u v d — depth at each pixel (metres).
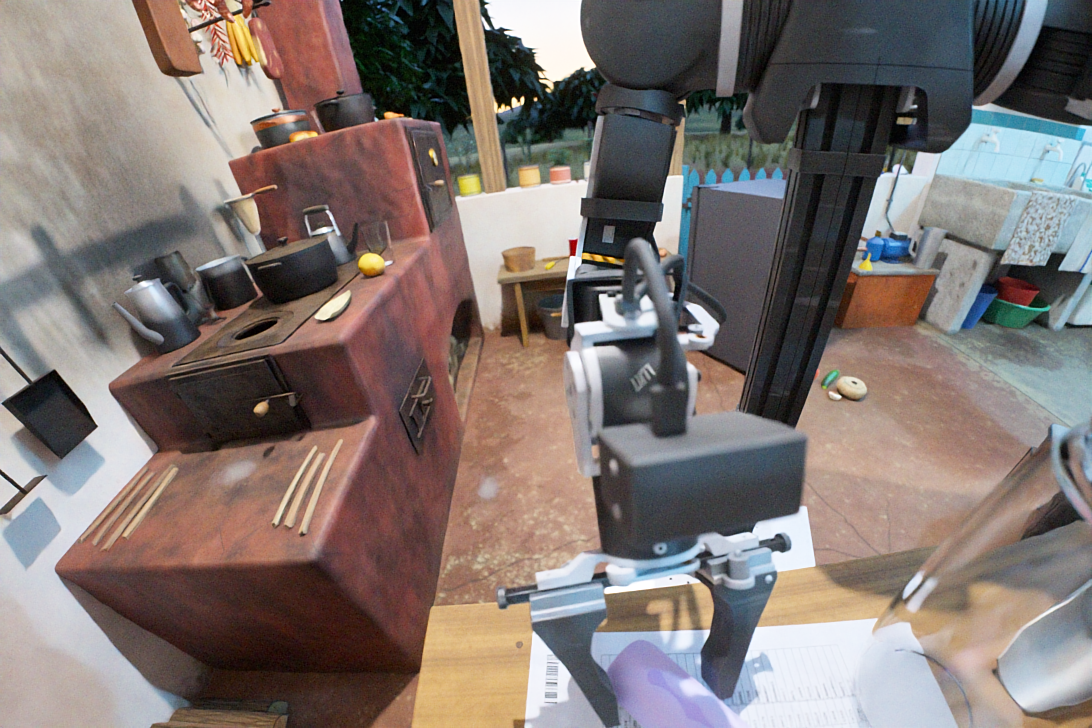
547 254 2.304
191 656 0.984
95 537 0.713
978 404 1.607
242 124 1.293
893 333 2.179
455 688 0.268
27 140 0.599
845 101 0.227
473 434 1.806
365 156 1.277
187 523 0.733
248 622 0.812
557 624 0.204
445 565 1.290
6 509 0.563
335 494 0.756
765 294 0.384
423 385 1.264
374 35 6.341
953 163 1.881
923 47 0.178
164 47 0.591
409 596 1.018
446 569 1.278
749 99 0.270
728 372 1.988
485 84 1.719
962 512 1.191
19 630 0.584
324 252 1.084
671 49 0.229
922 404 1.648
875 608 0.272
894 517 1.221
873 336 2.166
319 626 0.825
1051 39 0.154
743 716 0.234
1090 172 1.806
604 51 0.243
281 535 0.685
